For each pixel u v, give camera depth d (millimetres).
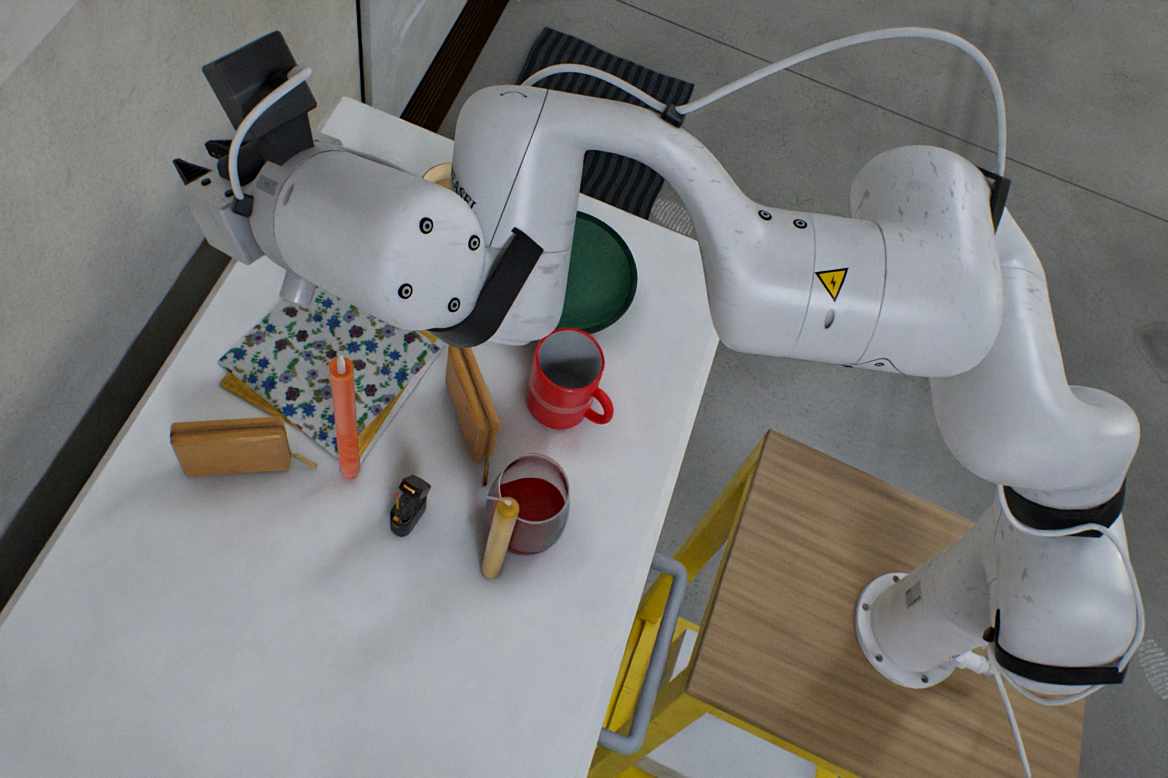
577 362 1156
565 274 566
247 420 990
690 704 1079
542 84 2551
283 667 974
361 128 1298
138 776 908
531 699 1003
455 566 1052
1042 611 728
